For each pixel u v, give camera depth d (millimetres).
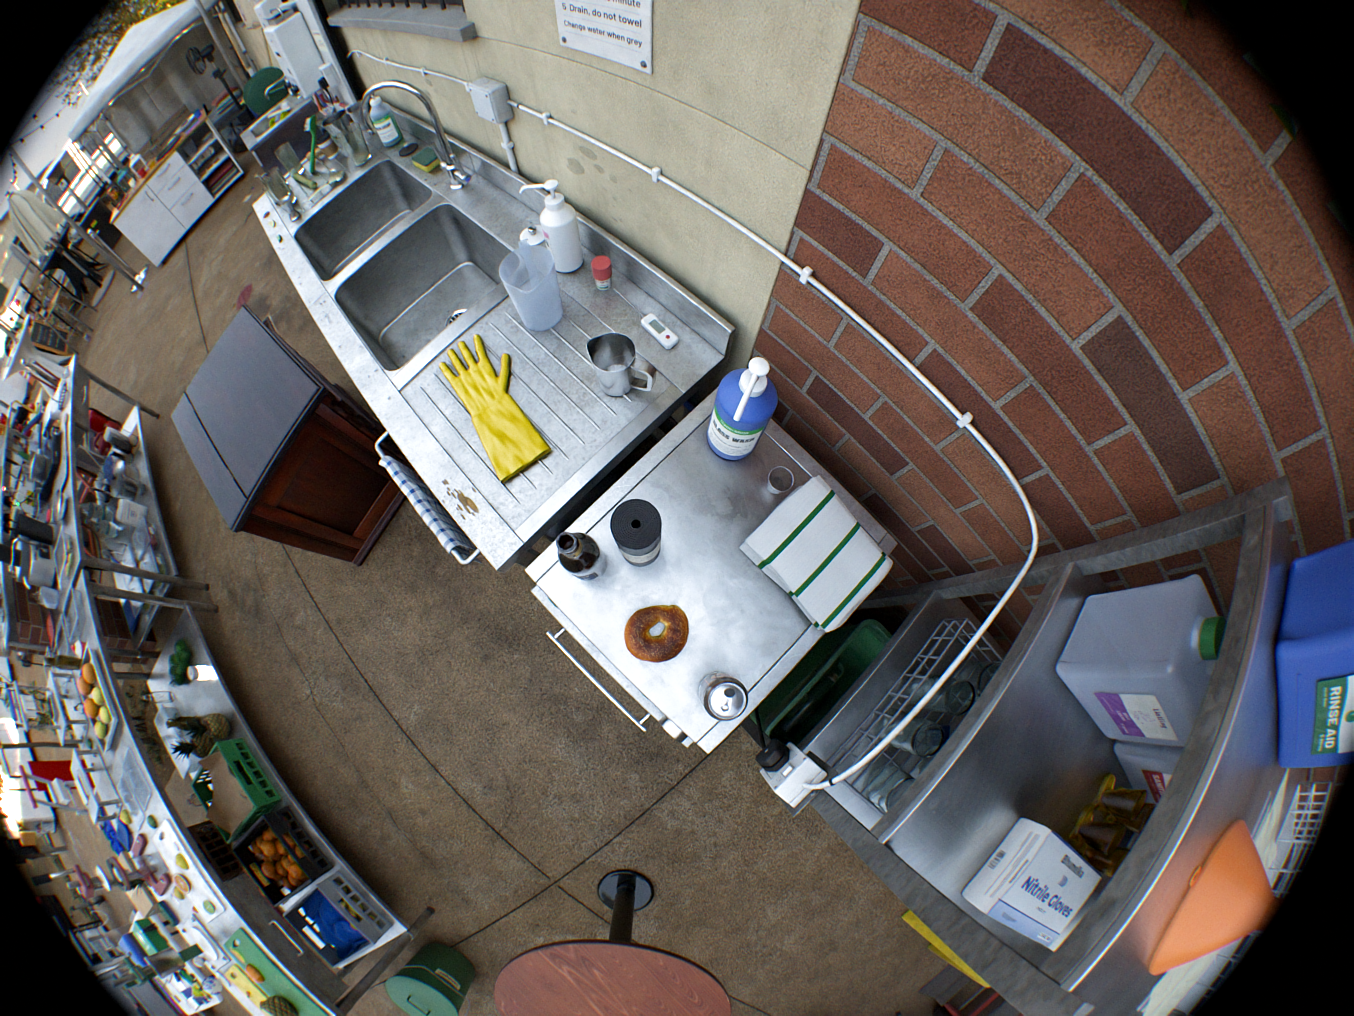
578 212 946
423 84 914
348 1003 607
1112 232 245
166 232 2074
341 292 1035
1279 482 146
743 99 459
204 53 1445
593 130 704
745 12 336
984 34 195
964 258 421
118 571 1058
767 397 701
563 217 848
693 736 766
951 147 326
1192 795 114
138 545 1467
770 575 826
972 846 381
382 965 882
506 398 921
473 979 1276
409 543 1762
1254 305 135
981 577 690
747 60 400
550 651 1679
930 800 400
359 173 1138
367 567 1735
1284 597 131
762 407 702
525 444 899
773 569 805
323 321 989
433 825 1490
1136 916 88
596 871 1469
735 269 770
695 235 772
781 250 650
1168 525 308
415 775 1541
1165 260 209
